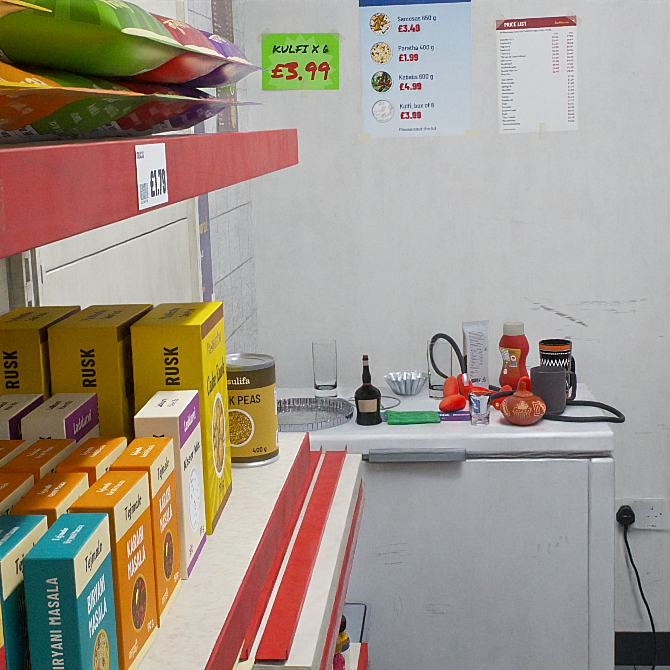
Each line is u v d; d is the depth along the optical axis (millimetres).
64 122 854
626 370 3395
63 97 760
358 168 3363
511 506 2826
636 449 3430
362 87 3323
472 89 3302
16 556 719
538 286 3376
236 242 3137
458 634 2889
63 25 811
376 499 2850
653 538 3469
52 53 826
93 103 830
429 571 2869
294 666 1533
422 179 3353
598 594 2844
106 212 595
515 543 2840
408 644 2903
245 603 973
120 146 623
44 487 833
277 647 1569
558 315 3385
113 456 925
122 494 810
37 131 860
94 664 732
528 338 3403
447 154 3336
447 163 3340
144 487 855
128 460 893
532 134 3309
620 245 3339
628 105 3275
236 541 1079
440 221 3369
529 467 2807
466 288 3394
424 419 2922
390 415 2960
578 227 3340
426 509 2844
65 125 859
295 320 3449
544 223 3346
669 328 3366
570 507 2815
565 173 3319
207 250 2747
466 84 3299
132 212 645
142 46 853
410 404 3114
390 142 3344
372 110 3332
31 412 999
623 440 3429
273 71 3337
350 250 3403
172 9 2319
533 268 3369
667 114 3271
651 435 3420
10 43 824
